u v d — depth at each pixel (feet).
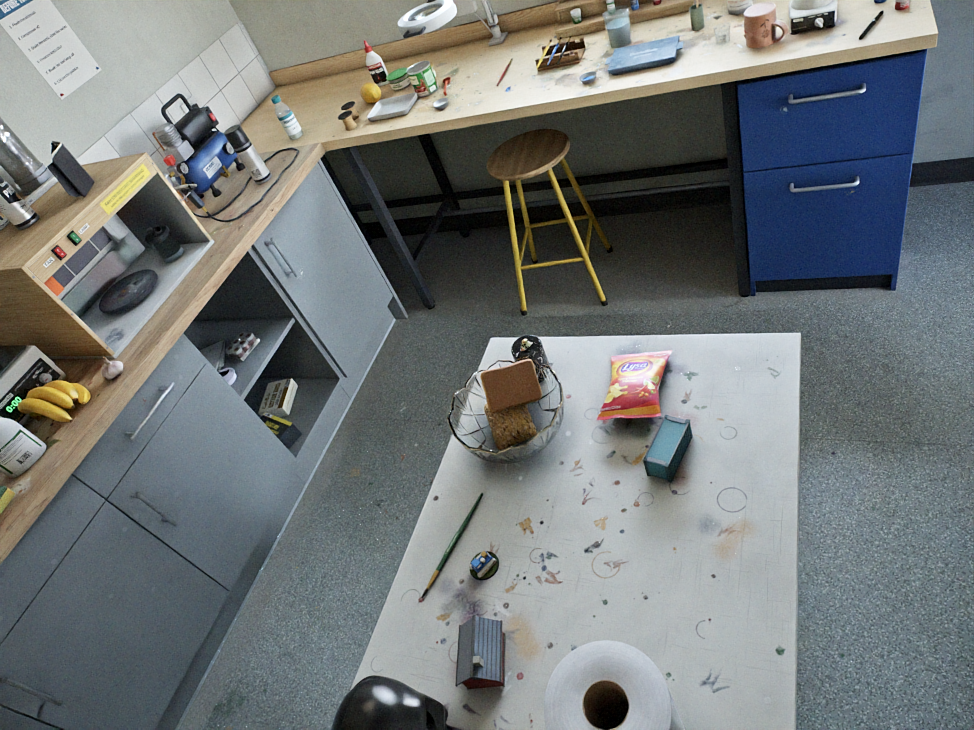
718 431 3.532
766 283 8.025
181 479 6.472
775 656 2.724
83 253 6.943
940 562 5.483
